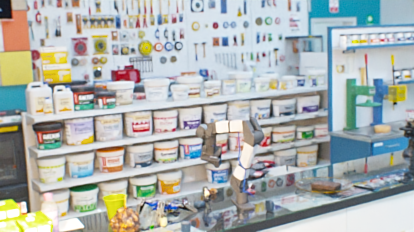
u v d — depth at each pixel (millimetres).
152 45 8207
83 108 5665
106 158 5766
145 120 5908
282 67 9606
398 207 3056
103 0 7811
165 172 6225
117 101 5872
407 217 3106
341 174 3324
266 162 6099
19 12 6233
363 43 5634
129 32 8067
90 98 5691
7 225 2035
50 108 5380
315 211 2692
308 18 9902
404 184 3048
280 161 6993
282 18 9488
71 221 2624
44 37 7443
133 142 5824
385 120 6125
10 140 6284
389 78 6083
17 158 5763
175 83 8099
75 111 5624
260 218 2581
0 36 6157
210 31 8775
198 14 8628
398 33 5884
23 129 5679
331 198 2844
